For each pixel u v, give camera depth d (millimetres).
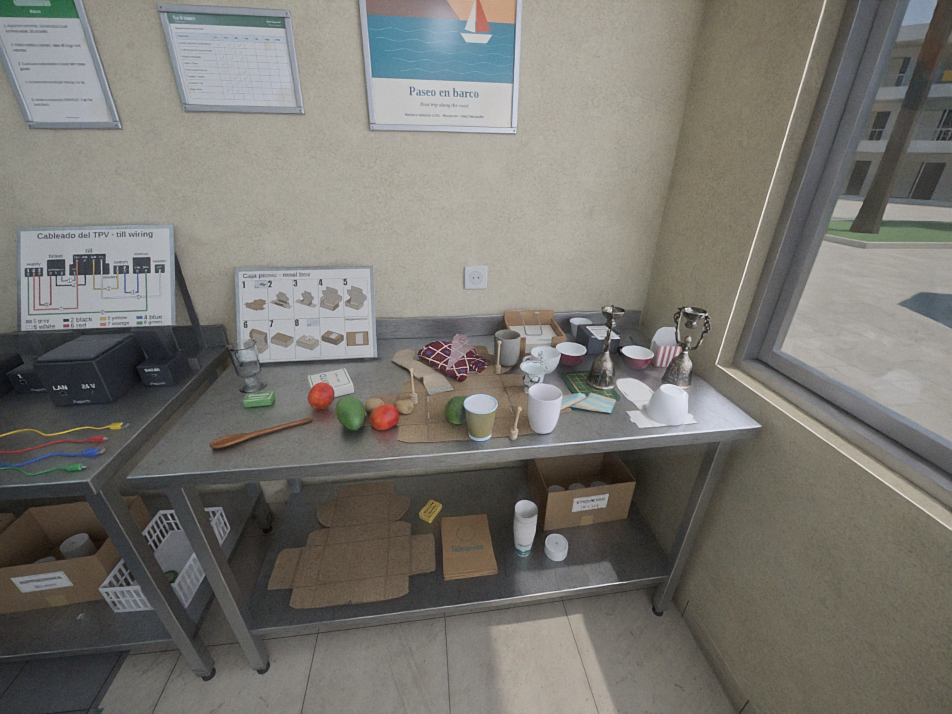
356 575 1307
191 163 1150
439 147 1227
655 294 1503
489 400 930
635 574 1333
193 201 1194
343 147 1190
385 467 880
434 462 894
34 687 1177
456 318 1455
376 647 1319
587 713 1163
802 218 987
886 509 747
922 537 689
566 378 1202
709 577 1267
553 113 1230
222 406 1040
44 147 1078
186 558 1350
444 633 1364
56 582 1149
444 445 912
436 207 1305
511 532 1483
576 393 1072
